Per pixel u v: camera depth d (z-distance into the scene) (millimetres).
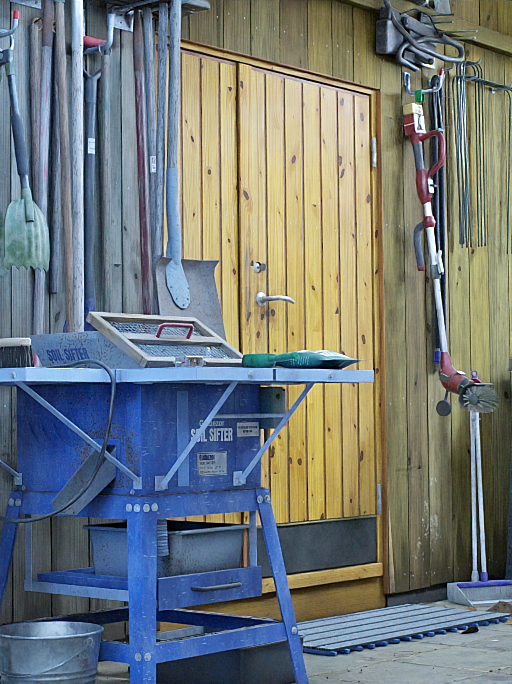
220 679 4027
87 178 4540
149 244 4788
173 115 4547
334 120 5568
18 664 3454
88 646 3476
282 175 5332
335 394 5510
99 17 4661
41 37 4481
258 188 5232
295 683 4147
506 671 4301
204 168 5029
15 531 3983
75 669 3468
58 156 4479
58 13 4330
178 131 4942
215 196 5065
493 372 6276
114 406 3725
